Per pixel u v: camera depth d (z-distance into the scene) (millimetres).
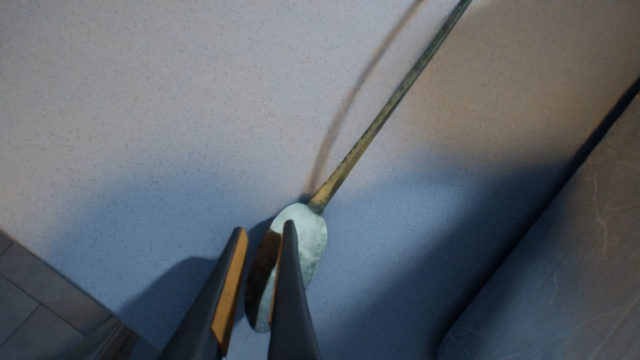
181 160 200
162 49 197
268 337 212
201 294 155
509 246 238
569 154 244
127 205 196
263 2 205
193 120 201
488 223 235
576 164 245
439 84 226
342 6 213
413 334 228
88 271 194
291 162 211
